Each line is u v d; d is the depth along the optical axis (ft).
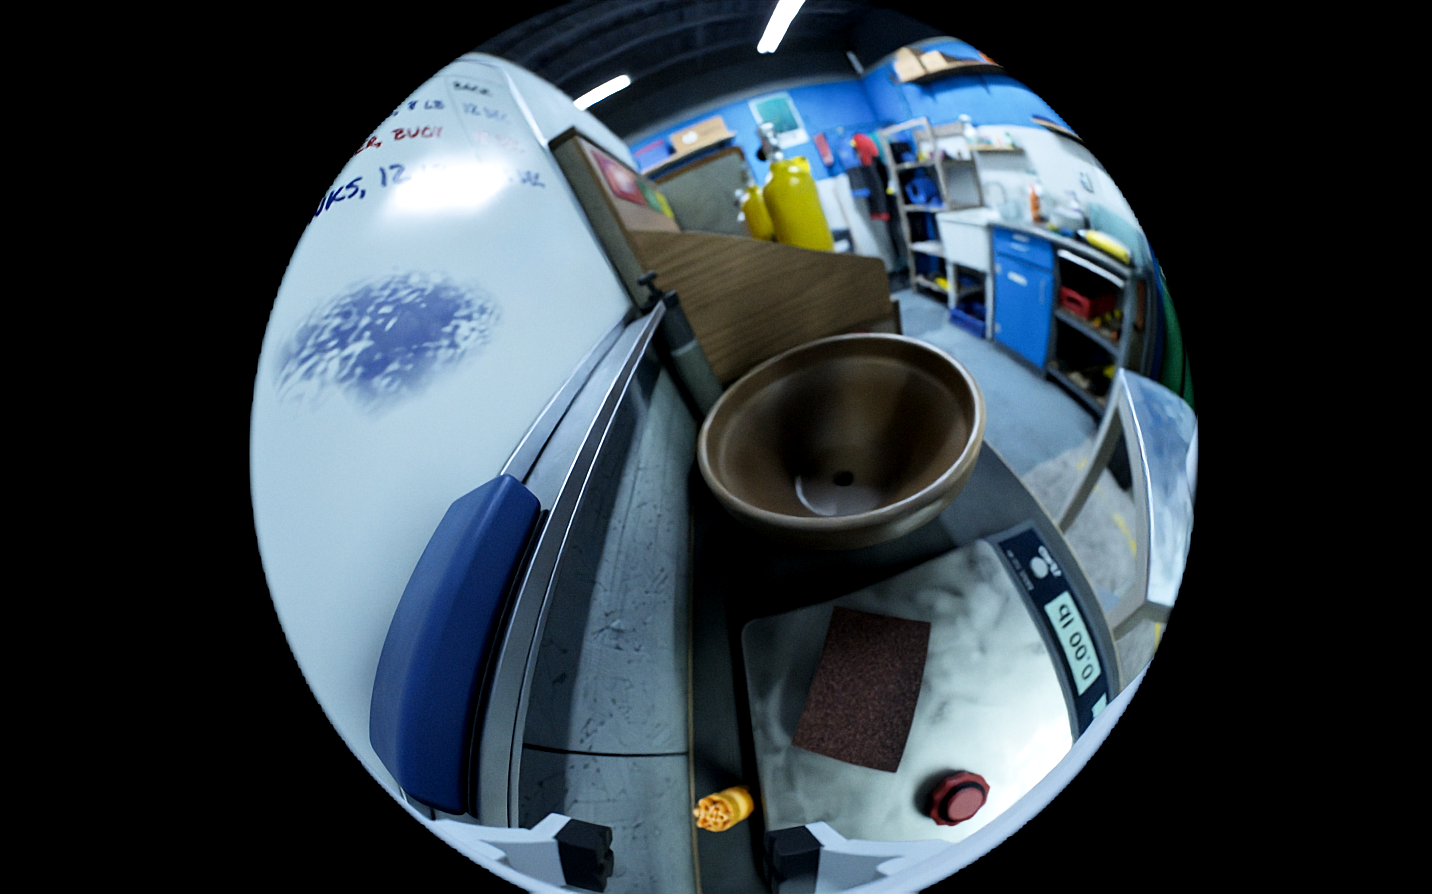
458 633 0.201
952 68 1.814
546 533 0.333
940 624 0.571
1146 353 1.818
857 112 6.287
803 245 1.638
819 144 7.016
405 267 0.339
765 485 1.161
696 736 0.719
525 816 0.228
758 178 8.136
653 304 1.378
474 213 0.526
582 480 0.433
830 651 0.577
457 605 0.213
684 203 4.113
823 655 0.577
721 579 1.101
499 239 0.622
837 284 1.644
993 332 5.517
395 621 0.202
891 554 0.902
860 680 0.508
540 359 0.712
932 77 2.757
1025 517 0.744
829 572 0.954
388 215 0.267
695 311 1.724
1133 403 0.661
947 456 0.779
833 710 0.486
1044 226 2.786
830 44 4.286
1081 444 3.090
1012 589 0.529
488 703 0.179
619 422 1.101
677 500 1.369
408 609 0.206
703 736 0.714
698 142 6.715
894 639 0.537
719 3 2.053
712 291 1.653
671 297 1.397
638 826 0.398
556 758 0.371
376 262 0.269
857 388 1.231
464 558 0.242
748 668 0.690
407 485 0.320
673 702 0.774
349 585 0.185
